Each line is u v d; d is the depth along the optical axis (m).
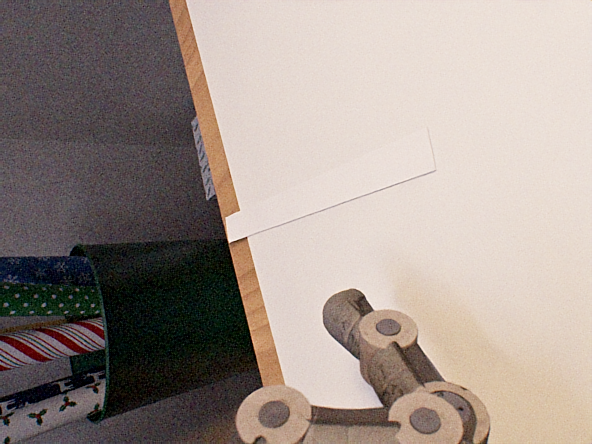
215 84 0.273
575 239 0.119
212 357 0.793
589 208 0.116
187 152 1.334
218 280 0.814
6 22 0.777
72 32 0.835
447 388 0.101
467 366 0.147
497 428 0.139
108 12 0.816
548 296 0.126
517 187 0.131
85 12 0.802
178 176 1.285
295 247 0.217
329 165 0.195
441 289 0.153
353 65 0.181
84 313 0.685
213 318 0.784
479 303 0.142
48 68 0.901
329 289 0.199
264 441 0.083
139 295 0.722
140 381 0.717
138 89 1.036
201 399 1.076
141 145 1.259
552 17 0.121
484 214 0.139
